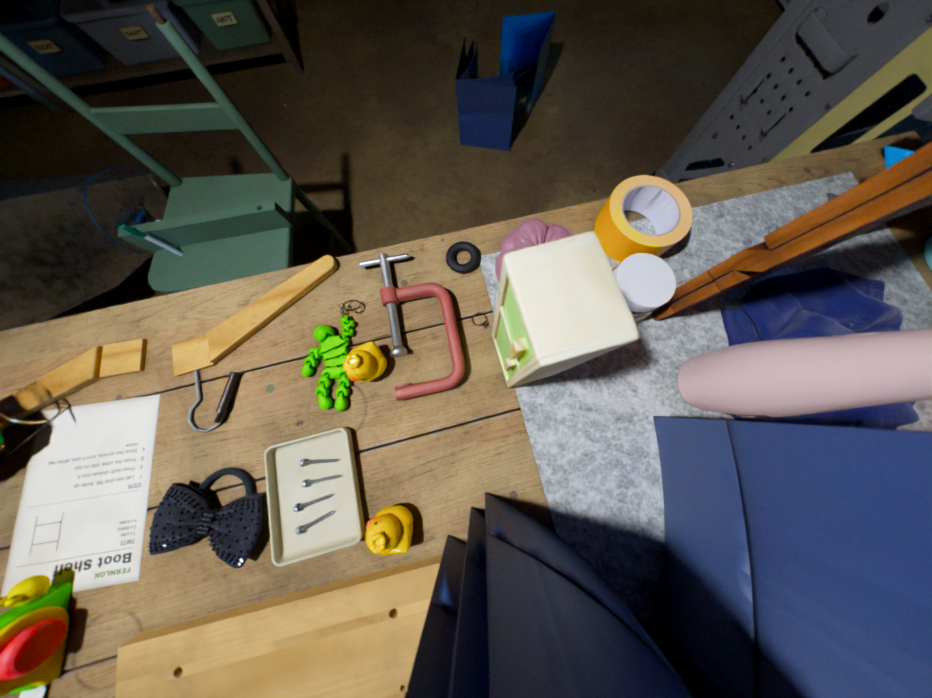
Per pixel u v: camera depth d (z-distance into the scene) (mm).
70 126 1458
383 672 283
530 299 172
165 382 364
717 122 1015
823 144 1052
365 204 1375
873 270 414
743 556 231
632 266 332
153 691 277
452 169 1430
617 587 316
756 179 451
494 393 366
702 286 307
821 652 176
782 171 456
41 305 856
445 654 179
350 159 1436
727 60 1636
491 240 419
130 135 1451
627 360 377
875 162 463
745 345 284
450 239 418
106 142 1438
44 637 276
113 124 693
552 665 127
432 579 302
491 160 1447
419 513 333
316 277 388
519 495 339
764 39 829
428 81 1566
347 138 1466
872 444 158
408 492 338
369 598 297
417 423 356
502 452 350
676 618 287
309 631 290
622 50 1643
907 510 146
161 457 343
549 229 387
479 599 186
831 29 703
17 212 820
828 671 171
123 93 1514
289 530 324
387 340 381
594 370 373
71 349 372
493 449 350
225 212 757
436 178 1416
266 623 291
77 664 295
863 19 653
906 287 408
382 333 383
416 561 320
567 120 1515
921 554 141
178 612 307
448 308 368
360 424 355
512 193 1402
